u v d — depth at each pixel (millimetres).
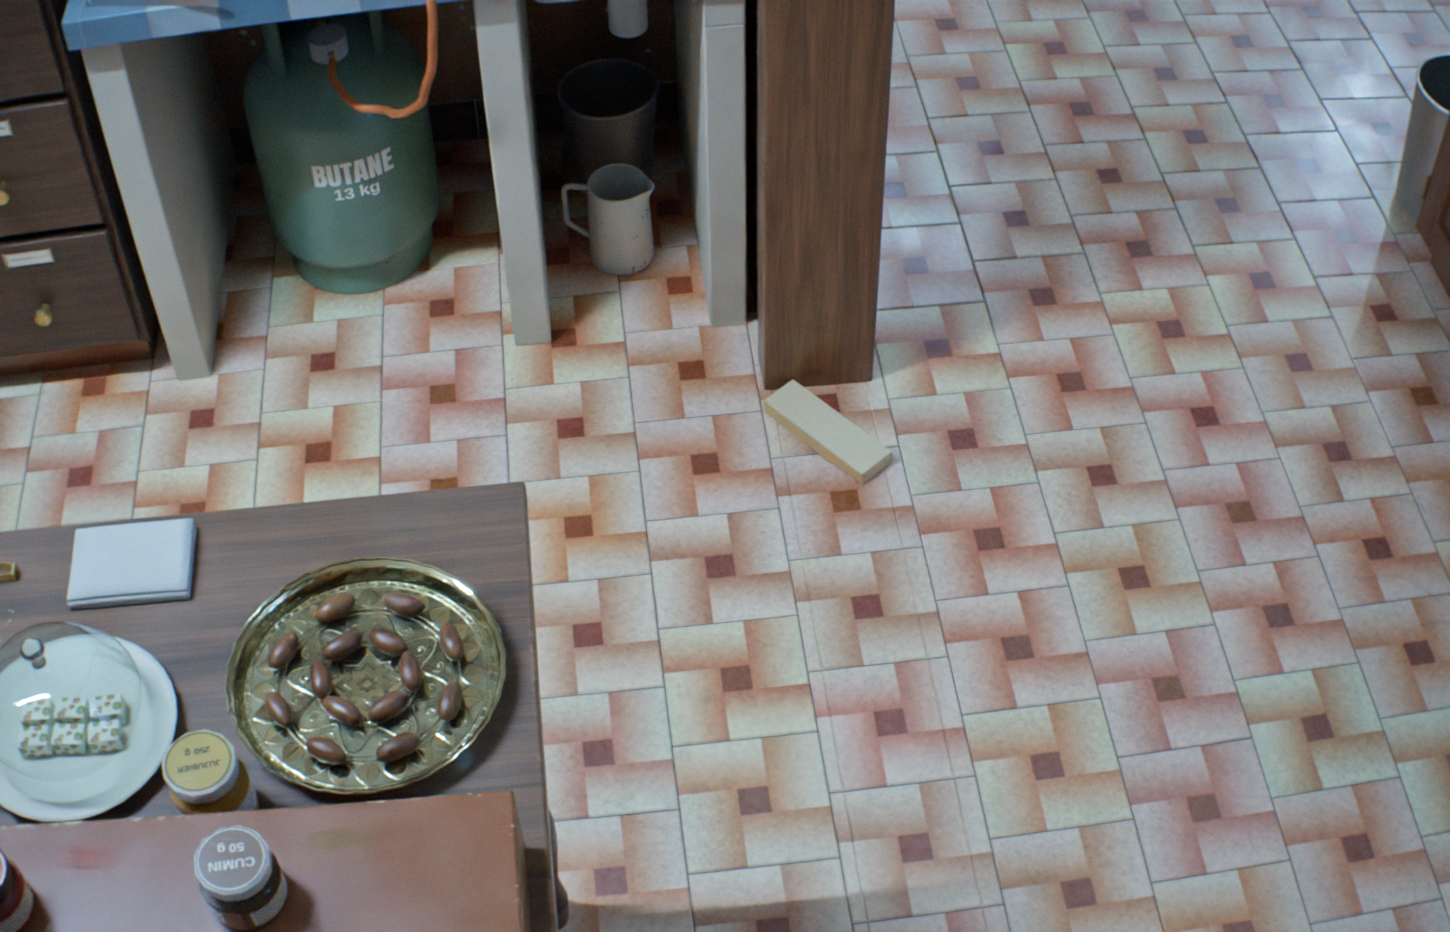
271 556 1671
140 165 2589
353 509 1709
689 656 2575
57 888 1336
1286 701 2514
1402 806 2393
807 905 2315
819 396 2902
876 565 2681
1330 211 3210
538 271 2861
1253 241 3154
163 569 1641
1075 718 2502
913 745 2476
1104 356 2962
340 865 1358
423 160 2946
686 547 2704
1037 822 2393
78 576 1635
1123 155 3305
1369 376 2935
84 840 1365
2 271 2700
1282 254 3130
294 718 1551
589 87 3190
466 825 1383
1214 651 2573
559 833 2386
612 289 3066
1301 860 2343
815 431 2818
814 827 2392
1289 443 2836
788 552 2698
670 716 2509
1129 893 2319
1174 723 2493
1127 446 2832
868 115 2515
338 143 2789
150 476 2797
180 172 2795
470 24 3143
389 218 2942
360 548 1678
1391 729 2477
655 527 2729
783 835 2384
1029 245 3138
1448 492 2768
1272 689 2528
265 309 3043
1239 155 3312
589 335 2994
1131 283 3076
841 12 2376
